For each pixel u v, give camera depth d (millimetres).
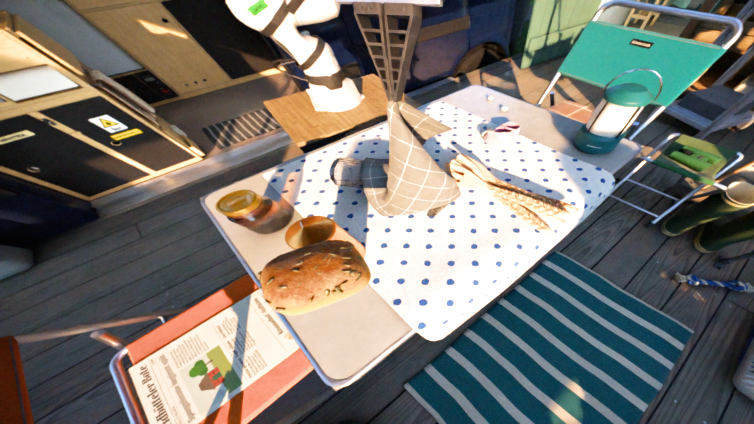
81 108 1189
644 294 1050
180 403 511
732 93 1597
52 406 858
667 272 1108
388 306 410
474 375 884
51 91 1105
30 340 472
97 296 1096
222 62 2162
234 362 555
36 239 1264
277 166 631
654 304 1024
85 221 1336
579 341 944
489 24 2181
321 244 273
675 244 1194
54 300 1089
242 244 490
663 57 852
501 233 485
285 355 561
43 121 1121
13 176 1193
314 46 710
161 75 1994
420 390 859
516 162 616
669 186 1425
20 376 421
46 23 1525
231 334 591
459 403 835
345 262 257
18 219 1168
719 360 899
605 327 972
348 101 879
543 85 2194
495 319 997
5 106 1059
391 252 468
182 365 553
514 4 2211
